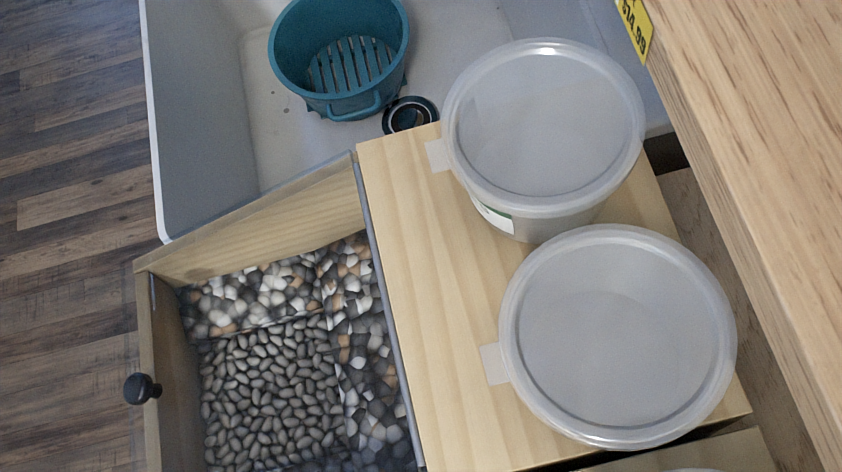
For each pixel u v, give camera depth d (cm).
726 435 40.9
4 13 209.3
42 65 199.2
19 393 162.2
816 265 18.6
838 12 21.4
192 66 94.6
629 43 72.3
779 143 20.1
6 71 200.5
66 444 155.9
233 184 97.2
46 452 155.9
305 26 110.7
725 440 40.8
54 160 186.0
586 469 41.4
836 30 21.1
